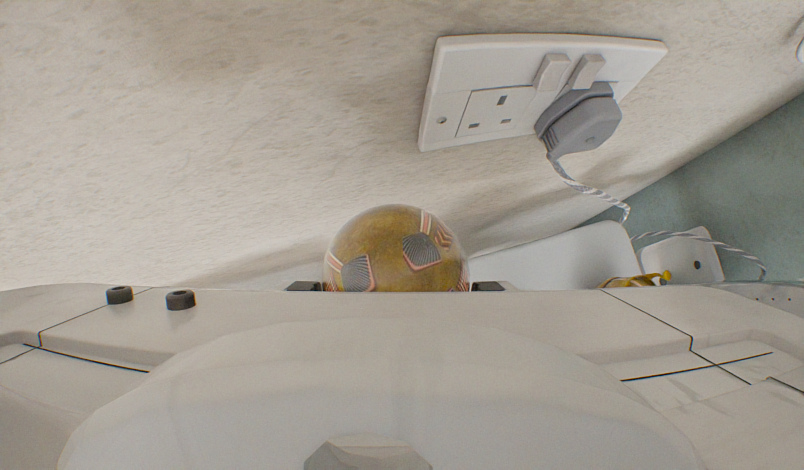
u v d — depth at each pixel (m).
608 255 0.394
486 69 0.136
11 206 0.099
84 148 0.099
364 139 0.181
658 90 0.208
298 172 0.192
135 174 0.131
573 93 0.167
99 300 0.053
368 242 0.102
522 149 0.259
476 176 0.290
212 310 0.055
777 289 0.245
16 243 0.125
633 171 0.437
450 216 0.397
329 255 0.114
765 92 0.247
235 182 0.176
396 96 0.152
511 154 0.263
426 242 0.104
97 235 0.164
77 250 0.168
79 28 0.058
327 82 0.128
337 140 0.173
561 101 0.174
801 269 0.321
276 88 0.120
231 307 0.057
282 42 0.100
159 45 0.079
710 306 0.061
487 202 0.384
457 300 0.068
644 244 0.635
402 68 0.133
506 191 0.362
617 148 0.318
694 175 0.476
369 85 0.138
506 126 0.195
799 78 0.223
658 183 0.560
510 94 0.161
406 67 0.134
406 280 0.096
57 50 0.059
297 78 0.119
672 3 0.119
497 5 0.110
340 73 0.125
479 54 0.125
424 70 0.139
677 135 0.324
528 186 0.367
